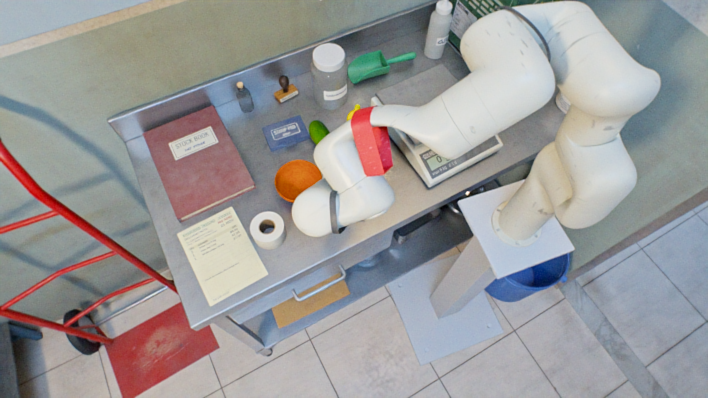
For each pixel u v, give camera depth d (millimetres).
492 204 1068
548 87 483
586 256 1632
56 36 861
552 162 778
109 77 994
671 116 1095
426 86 1153
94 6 561
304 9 1121
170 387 1651
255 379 1677
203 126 1143
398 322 1803
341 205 607
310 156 1136
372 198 592
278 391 1660
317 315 1608
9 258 1319
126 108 1089
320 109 1212
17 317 1211
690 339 1810
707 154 1055
